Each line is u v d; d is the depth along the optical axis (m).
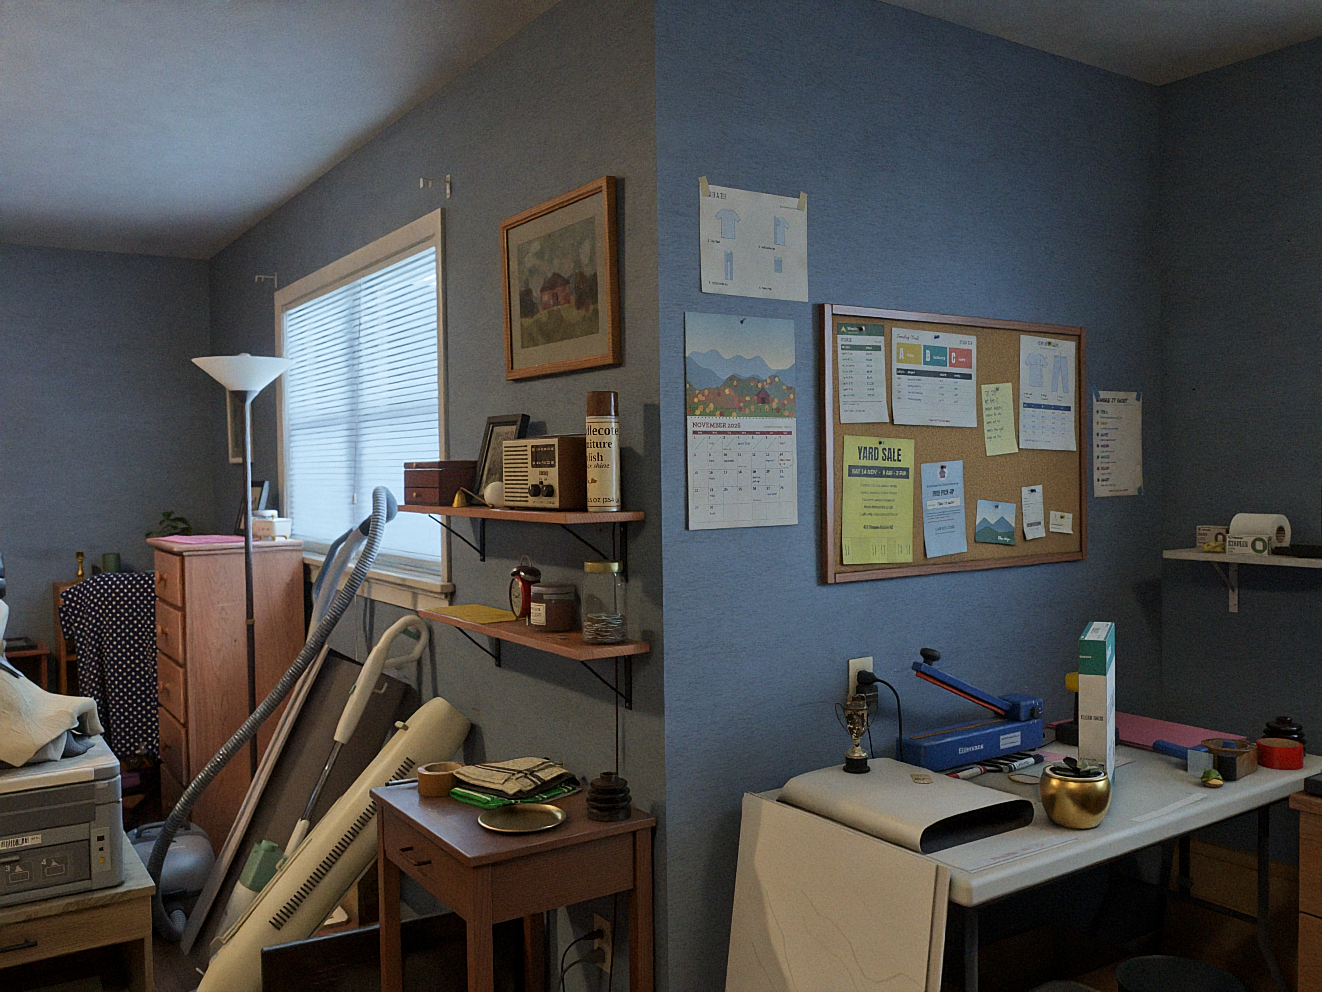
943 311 2.630
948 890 1.805
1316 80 2.748
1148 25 2.663
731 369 2.283
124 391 5.247
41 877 2.584
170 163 3.737
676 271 2.209
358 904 3.466
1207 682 3.028
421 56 2.807
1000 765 2.469
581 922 2.509
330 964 2.437
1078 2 2.525
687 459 2.225
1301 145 2.783
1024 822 2.065
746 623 2.317
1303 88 2.775
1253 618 2.918
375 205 3.488
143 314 5.289
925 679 2.430
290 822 3.058
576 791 2.379
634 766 2.305
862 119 2.481
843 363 2.442
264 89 3.028
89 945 2.632
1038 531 2.808
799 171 2.381
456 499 2.591
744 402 2.301
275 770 3.099
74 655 4.902
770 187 2.338
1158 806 2.156
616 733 2.335
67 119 3.248
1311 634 2.796
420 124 3.170
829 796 2.108
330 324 3.938
